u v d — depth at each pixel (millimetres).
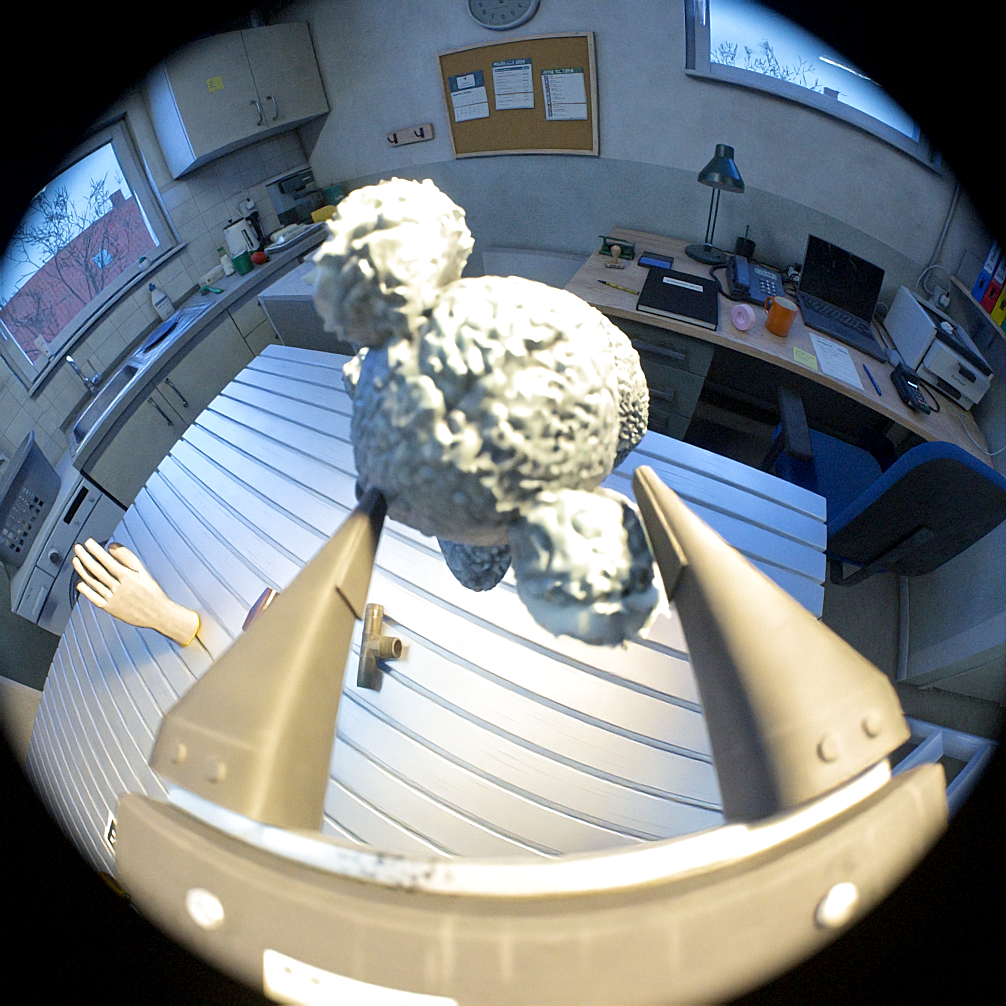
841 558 722
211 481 594
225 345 1110
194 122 584
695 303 837
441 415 82
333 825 285
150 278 981
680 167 924
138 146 542
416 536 484
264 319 1228
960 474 296
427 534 120
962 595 587
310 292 920
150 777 285
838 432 1411
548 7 500
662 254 1079
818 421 1455
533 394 82
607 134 929
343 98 1006
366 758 335
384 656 383
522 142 1069
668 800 279
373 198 71
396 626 432
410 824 289
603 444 104
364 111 1070
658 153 915
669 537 75
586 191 1179
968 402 549
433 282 87
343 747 341
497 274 1630
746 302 882
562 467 93
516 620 412
